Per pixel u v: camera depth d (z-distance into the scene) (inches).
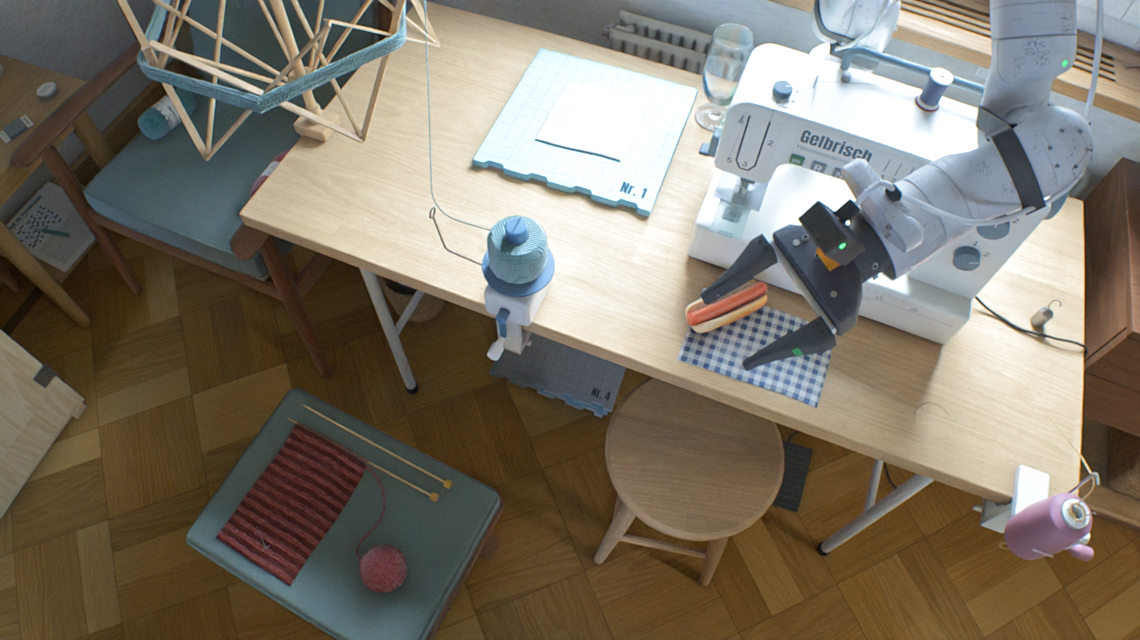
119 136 84.79
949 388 38.37
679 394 50.13
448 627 58.45
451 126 47.85
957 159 22.96
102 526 61.71
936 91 32.32
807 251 24.39
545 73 49.92
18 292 74.61
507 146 46.22
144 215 59.17
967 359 39.33
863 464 66.38
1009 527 33.55
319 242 42.74
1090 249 50.41
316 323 73.30
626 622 58.94
